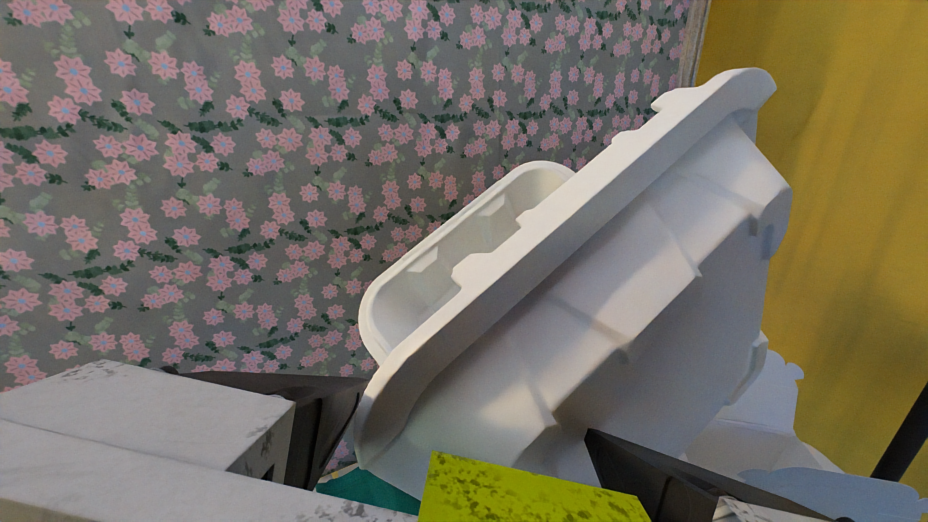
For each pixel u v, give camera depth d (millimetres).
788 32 793
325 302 394
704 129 127
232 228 329
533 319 117
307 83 318
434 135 385
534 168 292
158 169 291
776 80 828
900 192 690
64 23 243
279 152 326
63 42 246
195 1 268
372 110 349
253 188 326
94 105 263
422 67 357
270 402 66
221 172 311
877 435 791
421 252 271
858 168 736
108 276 300
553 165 296
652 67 491
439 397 110
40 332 293
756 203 127
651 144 116
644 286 118
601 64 452
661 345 132
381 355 253
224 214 323
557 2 397
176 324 335
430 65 359
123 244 298
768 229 140
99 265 295
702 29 485
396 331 268
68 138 262
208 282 335
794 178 834
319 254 373
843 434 845
